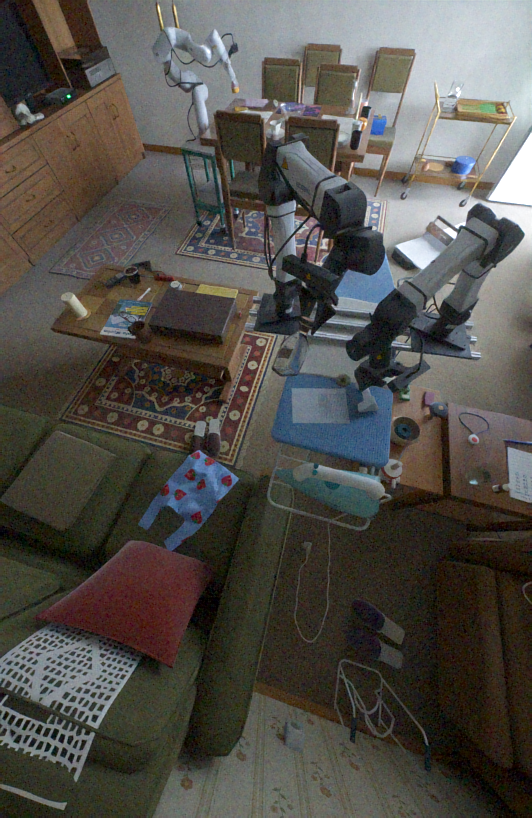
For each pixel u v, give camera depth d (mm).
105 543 1110
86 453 1173
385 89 2592
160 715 570
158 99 3167
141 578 796
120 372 1899
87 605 711
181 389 1887
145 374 1949
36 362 2018
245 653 767
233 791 673
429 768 839
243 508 1129
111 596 729
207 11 2527
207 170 2561
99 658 648
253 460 1654
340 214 490
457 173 2777
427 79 2532
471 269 622
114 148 3039
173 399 1851
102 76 2728
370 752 971
